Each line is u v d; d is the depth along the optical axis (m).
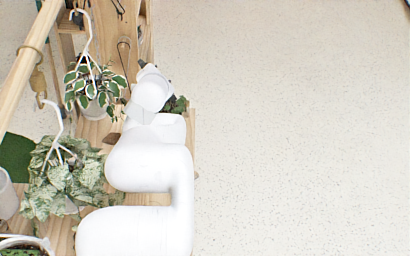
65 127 2.539
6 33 3.139
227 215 2.195
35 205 0.925
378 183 2.405
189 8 3.545
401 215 2.267
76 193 0.968
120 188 0.685
